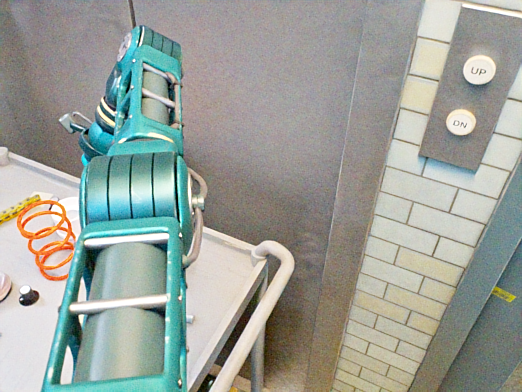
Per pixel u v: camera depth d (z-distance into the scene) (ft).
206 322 2.684
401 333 3.064
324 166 2.751
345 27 2.200
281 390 4.698
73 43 3.033
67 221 2.785
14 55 3.361
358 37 2.201
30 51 3.261
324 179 2.810
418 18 1.819
